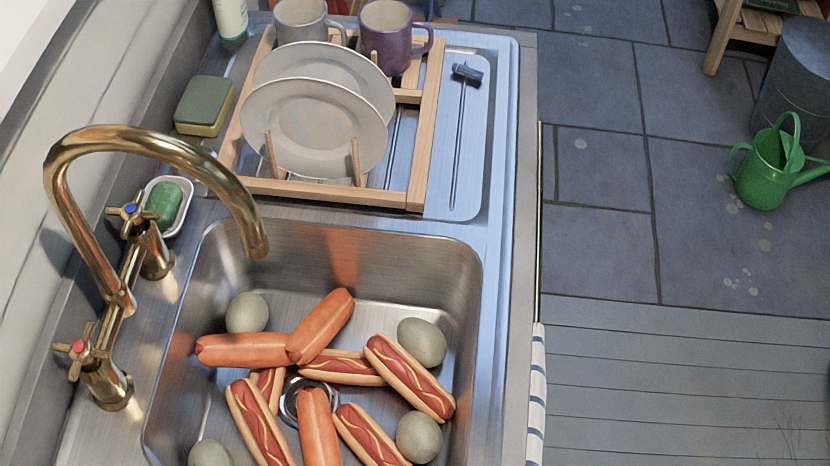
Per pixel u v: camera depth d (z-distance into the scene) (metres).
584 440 1.694
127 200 0.928
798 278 1.941
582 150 2.214
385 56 1.042
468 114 1.069
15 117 0.679
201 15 1.107
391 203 0.957
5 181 0.684
